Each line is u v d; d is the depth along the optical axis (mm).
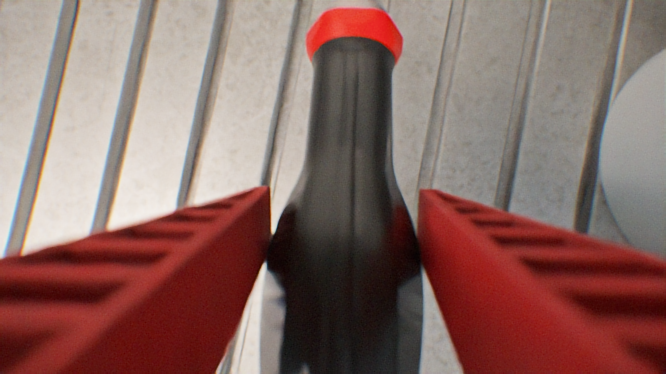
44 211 255
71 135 258
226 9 272
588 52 254
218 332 60
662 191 205
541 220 249
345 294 74
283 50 258
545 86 253
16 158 257
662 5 254
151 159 256
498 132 252
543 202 249
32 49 261
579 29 255
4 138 258
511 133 264
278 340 77
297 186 94
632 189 225
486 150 252
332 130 93
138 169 256
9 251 256
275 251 89
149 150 256
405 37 257
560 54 254
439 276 76
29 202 264
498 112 253
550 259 50
